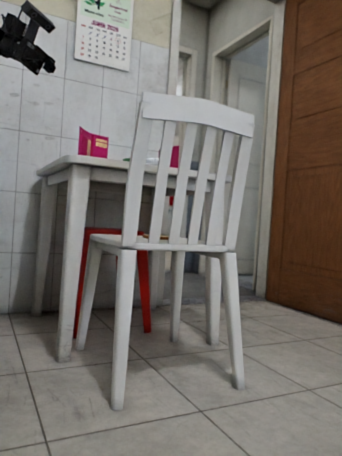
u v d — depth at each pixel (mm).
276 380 1270
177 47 2228
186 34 3663
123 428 923
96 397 1071
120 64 2075
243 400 1110
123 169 1385
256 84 3805
